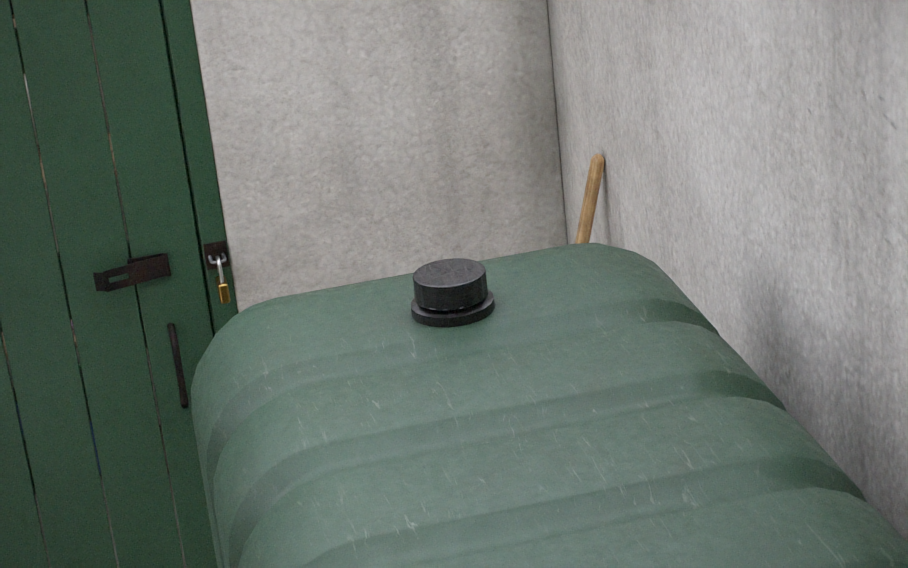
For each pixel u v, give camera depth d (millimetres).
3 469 3497
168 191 3381
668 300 2362
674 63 2761
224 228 3427
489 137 3472
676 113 2794
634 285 2393
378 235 3492
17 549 3558
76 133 3311
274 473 2087
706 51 2614
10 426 3471
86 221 3369
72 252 3383
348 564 1891
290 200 3433
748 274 2608
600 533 1865
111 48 3272
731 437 2012
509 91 3449
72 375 3462
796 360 2483
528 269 2465
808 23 2240
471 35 3398
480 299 2343
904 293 2108
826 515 1858
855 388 2300
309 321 2387
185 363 3500
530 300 2378
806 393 2469
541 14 3412
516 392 2155
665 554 1819
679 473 1955
